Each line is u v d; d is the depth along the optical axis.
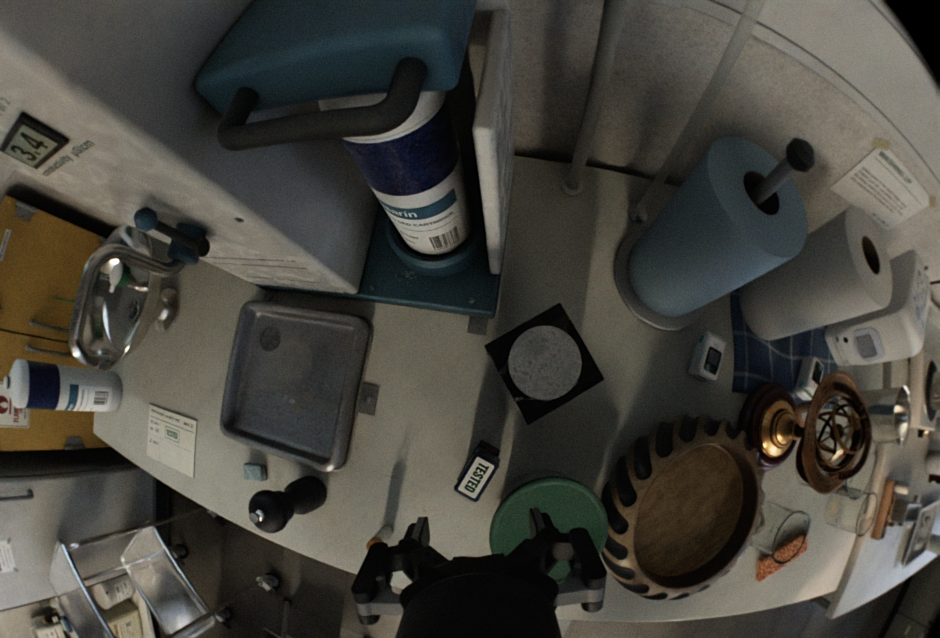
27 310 0.741
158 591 1.042
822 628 0.647
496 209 0.270
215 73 0.138
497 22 0.189
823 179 0.242
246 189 0.228
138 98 0.118
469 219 0.389
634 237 0.418
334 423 0.477
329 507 0.468
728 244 0.207
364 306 0.494
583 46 0.265
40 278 0.778
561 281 0.442
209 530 1.513
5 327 0.650
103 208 0.227
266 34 0.133
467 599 0.118
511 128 0.313
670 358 0.398
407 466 0.453
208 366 0.543
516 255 0.458
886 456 0.241
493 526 0.341
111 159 0.146
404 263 0.445
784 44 0.106
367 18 0.118
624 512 0.328
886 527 0.188
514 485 0.391
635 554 0.315
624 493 0.340
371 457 0.465
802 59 0.104
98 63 0.083
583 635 1.096
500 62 0.184
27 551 0.641
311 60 0.131
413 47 0.120
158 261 0.243
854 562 0.230
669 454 0.324
